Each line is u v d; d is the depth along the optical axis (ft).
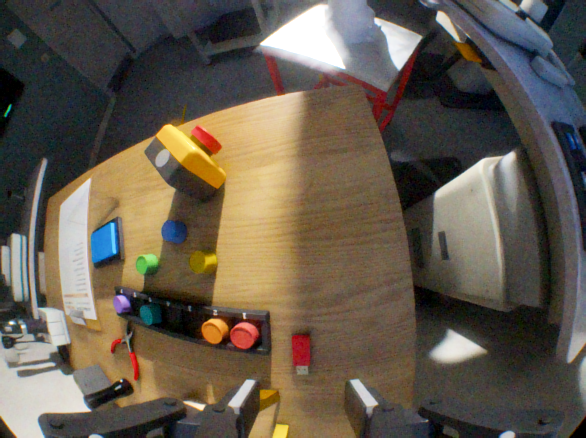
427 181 2.885
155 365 0.645
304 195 0.722
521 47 0.448
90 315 0.748
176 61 5.000
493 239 0.955
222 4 4.164
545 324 0.590
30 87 1.563
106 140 4.775
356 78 1.509
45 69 1.874
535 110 0.391
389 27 1.577
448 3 0.590
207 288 0.699
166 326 0.663
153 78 5.027
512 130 2.805
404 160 3.117
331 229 0.681
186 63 4.818
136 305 0.709
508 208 0.841
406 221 2.615
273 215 0.723
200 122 0.889
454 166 2.849
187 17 4.263
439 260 1.762
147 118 4.479
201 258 0.660
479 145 2.915
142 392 0.609
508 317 1.109
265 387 0.574
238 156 0.803
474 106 3.014
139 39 5.423
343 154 0.735
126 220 0.843
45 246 1.049
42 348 0.663
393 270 0.615
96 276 0.813
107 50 4.247
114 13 3.541
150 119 4.433
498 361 0.670
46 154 2.689
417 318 2.171
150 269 0.707
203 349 0.642
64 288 0.845
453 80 3.159
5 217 1.326
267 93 3.882
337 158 0.735
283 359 0.597
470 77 2.649
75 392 0.462
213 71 4.416
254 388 0.244
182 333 0.625
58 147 3.108
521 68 0.422
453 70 3.011
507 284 0.817
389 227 0.650
